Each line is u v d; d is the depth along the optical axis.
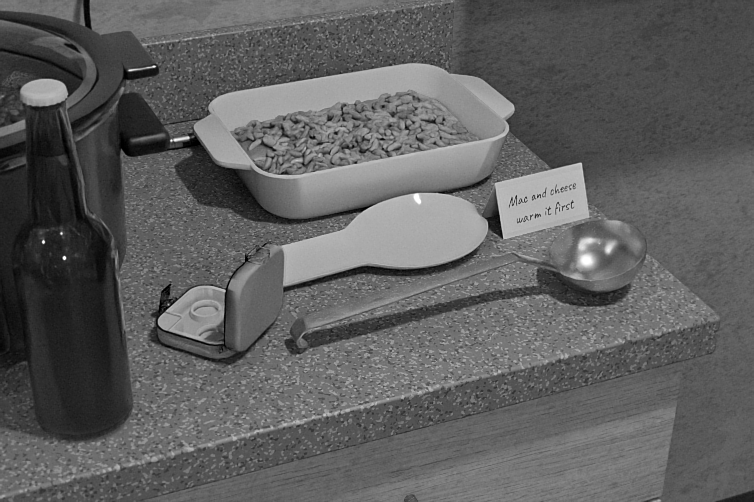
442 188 1.196
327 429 0.931
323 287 1.067
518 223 1.140
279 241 1.129
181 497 0.935
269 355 0.985
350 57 1.368
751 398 1.937
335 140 1.217
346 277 1.080
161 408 0.928
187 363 0.975
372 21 1.357
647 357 1.025
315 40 1.342
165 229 1.144
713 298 1.798
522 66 1.483
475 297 1.056
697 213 1.706
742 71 1.616
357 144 1.221
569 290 1.067
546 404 1.036
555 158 1.568
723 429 1.947
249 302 0.954
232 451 0.906
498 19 1.440
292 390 0.948
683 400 1.878
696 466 1.965
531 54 1.480
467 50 1.444
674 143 1.630
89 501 0.879
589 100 1.545
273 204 1.141
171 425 0.912
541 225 1.151
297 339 0.976
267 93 1.274
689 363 1.844
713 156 1.667
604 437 1.082
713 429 1.937
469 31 1.433
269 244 0.977
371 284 1.071
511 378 0.978
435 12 1.381
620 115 1.574
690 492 1.990
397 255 1.101
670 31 1.542
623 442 1.095
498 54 1.463
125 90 1.287
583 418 1.061
